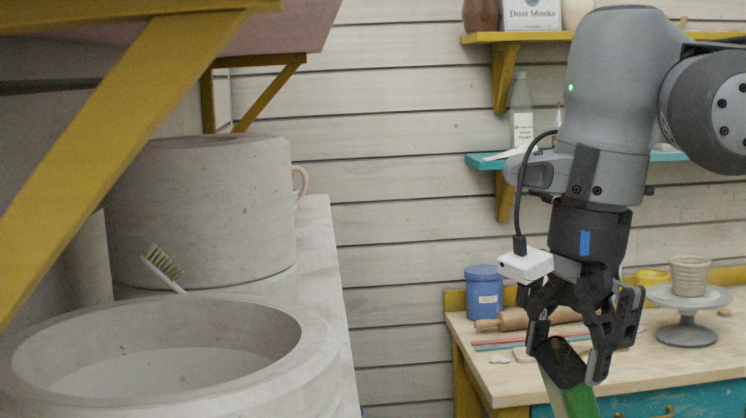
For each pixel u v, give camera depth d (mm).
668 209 2232
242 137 635
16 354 399
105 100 238
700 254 2266
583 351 1799
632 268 2253
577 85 673
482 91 2121
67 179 241
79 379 451
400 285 2194
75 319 460
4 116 511
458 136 2135
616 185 668
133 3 229
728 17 2154
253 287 586
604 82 655
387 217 2153
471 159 2048
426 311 2209
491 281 2069
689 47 664
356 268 2169
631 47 647
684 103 584
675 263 1812
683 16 2108
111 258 598
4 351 398
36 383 412
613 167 665
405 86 2099
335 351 407
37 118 579
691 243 2257
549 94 2140
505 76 2003
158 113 240
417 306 2204
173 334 492
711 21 2155
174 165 551
